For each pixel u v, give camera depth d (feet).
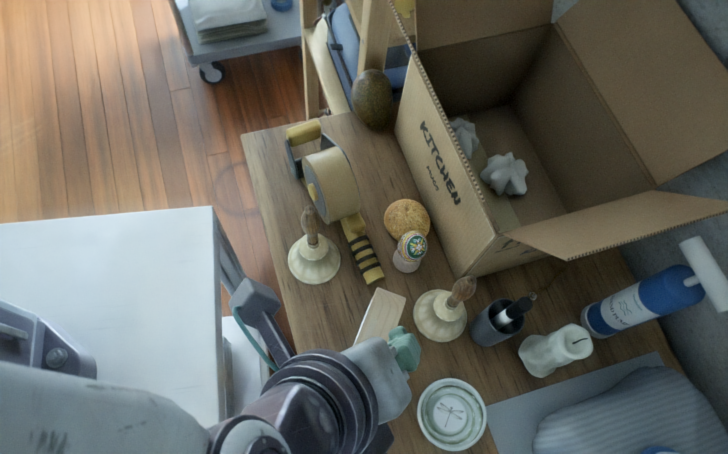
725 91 1.653
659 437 1.754
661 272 1.717
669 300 1.679
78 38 5.732
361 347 0.842
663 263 2.212
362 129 2.531
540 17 2.075
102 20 5.851
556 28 2.099
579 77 2.046
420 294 2.219
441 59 2.100
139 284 2.093
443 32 1.991
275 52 5.812
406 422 2.012
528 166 2.480
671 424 1.773
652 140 1.820
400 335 1.212
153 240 2.170
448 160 1.946
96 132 5.275
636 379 1.923
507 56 2.225
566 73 2.116
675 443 1.744
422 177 2.299
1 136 5.193
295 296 2.184
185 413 0.514
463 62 2.166
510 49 2.183
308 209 1.760
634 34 1.861
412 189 2.416
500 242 1.802
